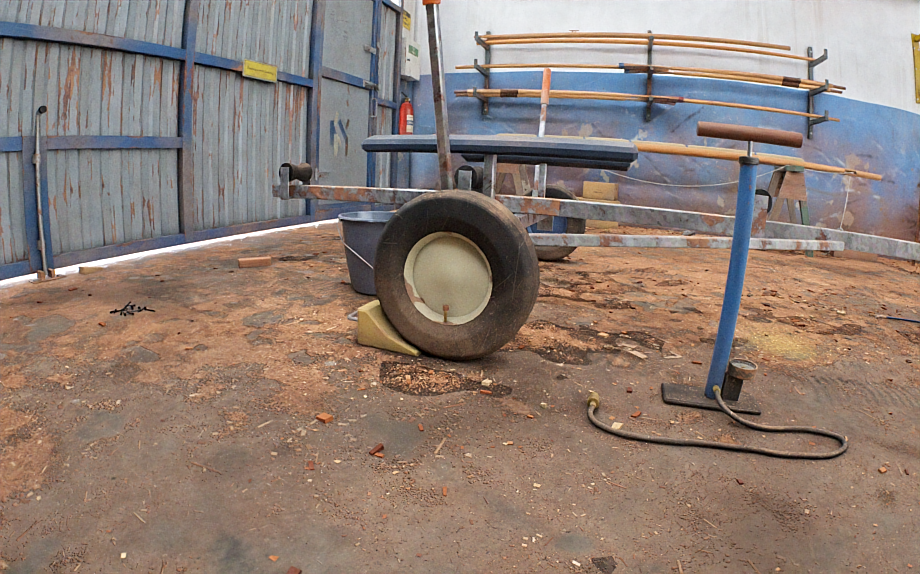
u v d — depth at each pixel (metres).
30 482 0.467
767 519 0.481
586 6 3.966
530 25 4.225
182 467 0.592
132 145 1.926
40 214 1.481
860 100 3.012
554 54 4.190
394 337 1.108
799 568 0.378
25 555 0.341
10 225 1.416
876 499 0.449
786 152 3.449
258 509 0.532
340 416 0.794
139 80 1.918
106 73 1.745
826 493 0.501
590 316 1.431
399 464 0.662
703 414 0.794
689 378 0.960
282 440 0.701
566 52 4.140
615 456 0.679
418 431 0.759
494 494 0.596
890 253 1.102
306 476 0.615
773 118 3.447
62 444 0.576
